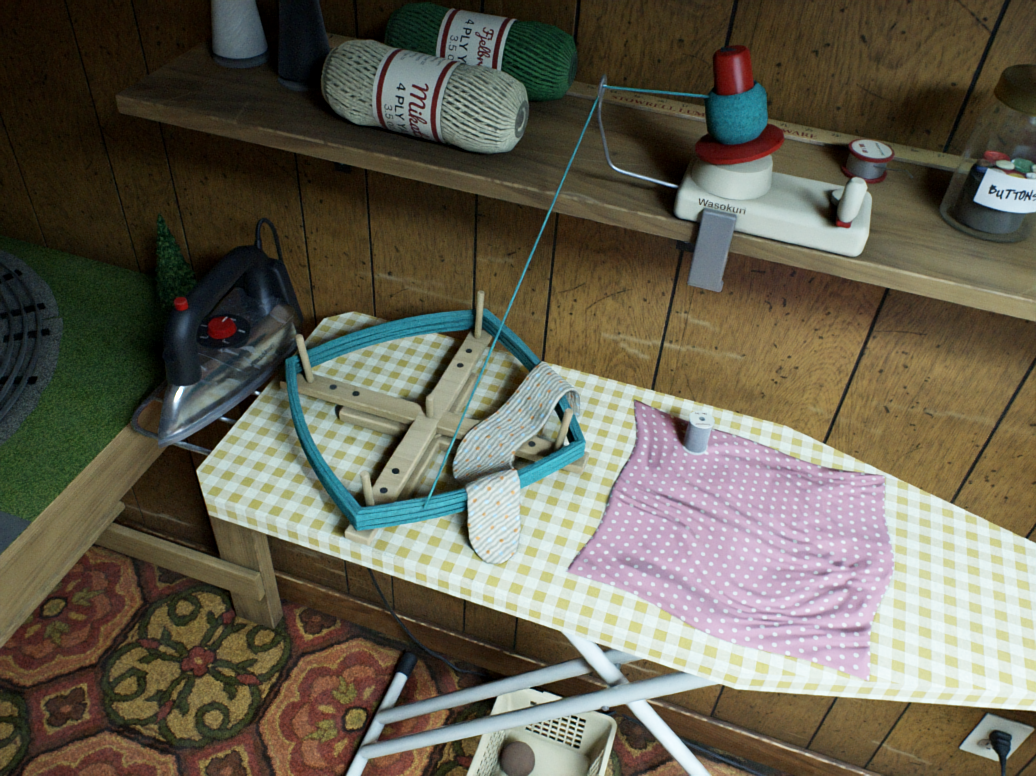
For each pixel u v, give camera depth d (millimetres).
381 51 812
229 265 1061
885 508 1014
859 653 869
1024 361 994
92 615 1830
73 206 1349
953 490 1139
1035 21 786
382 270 1224
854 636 884
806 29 852
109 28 1120
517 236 1114
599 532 965
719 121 709
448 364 1157
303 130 846
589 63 944
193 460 1682
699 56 901
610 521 977
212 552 1859
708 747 1692
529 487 1008
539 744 1676
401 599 1749
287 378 1036
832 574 940
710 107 708
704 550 955
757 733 1628
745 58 685
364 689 1742
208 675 1746
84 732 1649
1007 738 1384
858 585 931
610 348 1178
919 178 841
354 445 1042
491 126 782
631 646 884
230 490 982
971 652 880
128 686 1720
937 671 862
